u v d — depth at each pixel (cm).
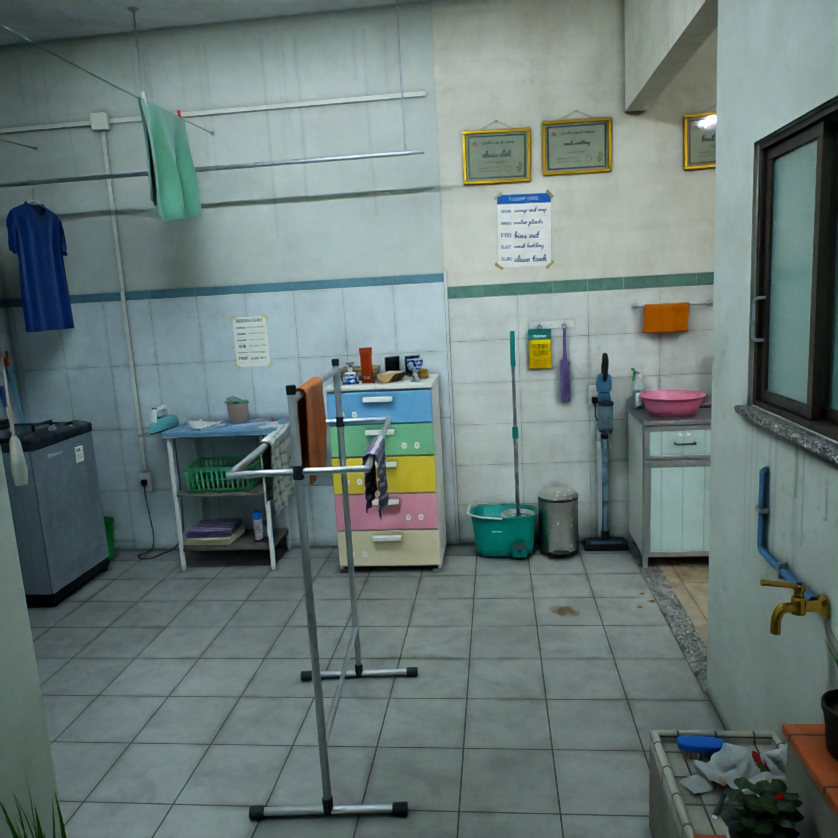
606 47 378.7
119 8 369.3
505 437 422.5
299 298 419.2
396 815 211.1
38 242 395.4
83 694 288.0
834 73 150.0
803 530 174.1
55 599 375.5
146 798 224.5
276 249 416.1
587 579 373.6
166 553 449.4
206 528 423.4
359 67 393.1
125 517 456.6
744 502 215.9
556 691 271.5
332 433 384.8
